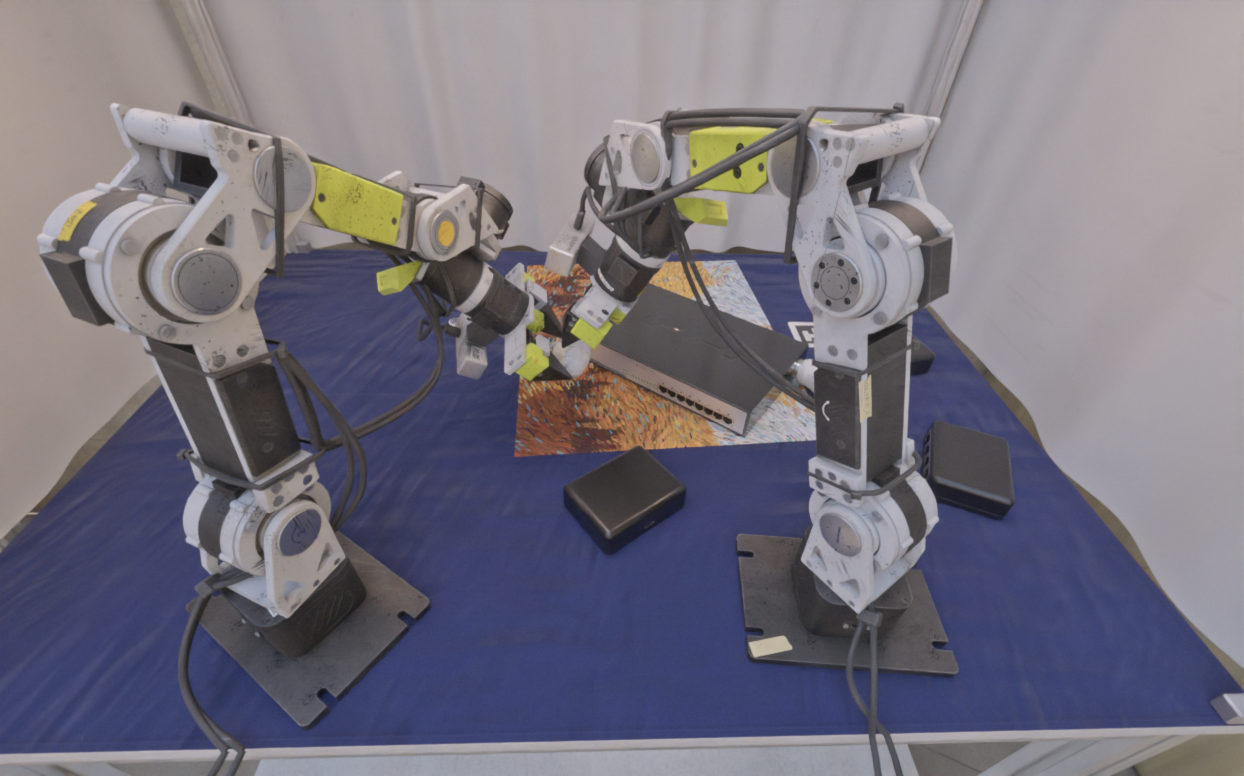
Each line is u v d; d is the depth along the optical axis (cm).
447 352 79.7
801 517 59.0
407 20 80.5
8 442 55.1
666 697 44.9
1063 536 58.1
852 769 93.3
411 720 43.1
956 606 51.7
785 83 88.6
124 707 43.3
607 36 83.2
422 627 48.8
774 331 77.8
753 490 61.7
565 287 94.7
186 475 61.2
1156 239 56.0
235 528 37.4
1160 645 49.3
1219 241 49.0
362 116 89.5
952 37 82.6
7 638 47.1
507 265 100.2
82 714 42.9
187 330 30.4
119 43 69.3
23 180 57.0
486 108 89.5
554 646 47.8
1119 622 50.9
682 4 81.4
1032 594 52.8
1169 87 54.0
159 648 46.8
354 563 52.4
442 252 46.3
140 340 71.5
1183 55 52.6
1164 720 44.6
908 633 48.6
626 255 52.1
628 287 54.4
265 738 41.9
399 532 56.3
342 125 91.0
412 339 81.9
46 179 59.0
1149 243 56.8
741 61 85.6
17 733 41.8
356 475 61.8
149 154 31.4
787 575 52.6
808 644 47.6
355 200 37.7
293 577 41.4
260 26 81.7
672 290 94.9
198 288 29.2
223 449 36.4
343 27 81.5
